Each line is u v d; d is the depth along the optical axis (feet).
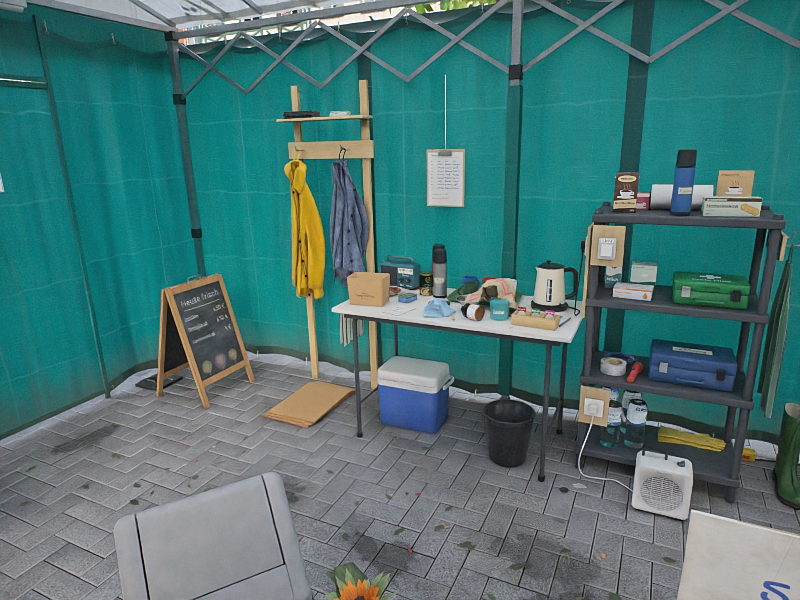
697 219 7.075
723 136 8.273
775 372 7.088
